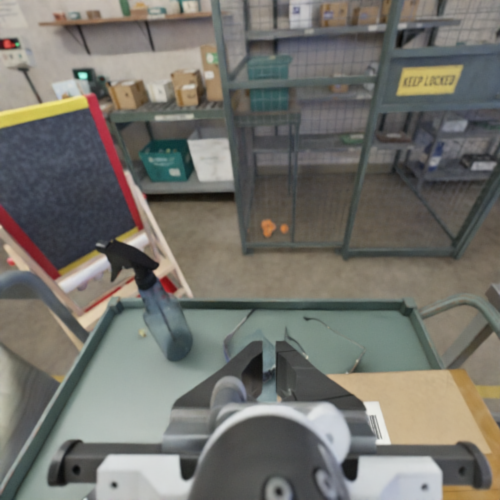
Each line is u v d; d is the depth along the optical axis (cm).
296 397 11.0
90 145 93.8
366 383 28.5
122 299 57.2
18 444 51.4
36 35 217.6
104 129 94.4
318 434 7.4
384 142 228.9
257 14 203.4
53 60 228.6
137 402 44.0
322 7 176.3
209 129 244.1
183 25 209.5
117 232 122.1
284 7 200.1
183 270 182.5
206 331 53.5
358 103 240.5
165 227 222.4
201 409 10.2
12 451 50.2
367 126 131.8
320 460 6.3
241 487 5.1
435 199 235.7
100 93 228.5
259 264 183.5
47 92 245.3
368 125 130.5
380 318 53.9
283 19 204.7
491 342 133.3
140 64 227.9
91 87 221.3
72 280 115.4
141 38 216.0
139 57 224.6
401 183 260.5
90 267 120.5
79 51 223.6
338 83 119.5
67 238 104.4
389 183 261.6
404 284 164.2
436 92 116.6
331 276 172.0
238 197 160.1
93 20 190.9
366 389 28.1
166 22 208.7
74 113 85.1
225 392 9.4
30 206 88.5
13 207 84.9
